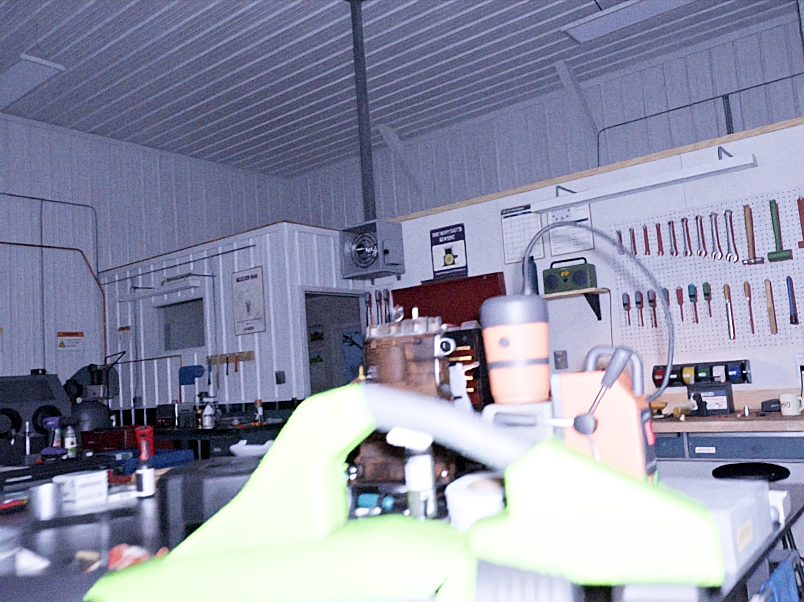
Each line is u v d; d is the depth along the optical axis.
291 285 6.228
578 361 4.399
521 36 6.701
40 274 7.637
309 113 8.219
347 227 5.258
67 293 7.844
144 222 8.702
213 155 9.438
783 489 1.583
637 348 4.155
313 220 10.457
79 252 8.011
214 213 9.583
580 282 4.203
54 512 2.007
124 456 4.378
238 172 10.004
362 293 6.955
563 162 8.027
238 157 9.597
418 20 6.251
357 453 8.795
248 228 10.028
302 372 6.230
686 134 7.204
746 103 6.867
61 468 3.664
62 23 5.838
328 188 10.293
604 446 1.050
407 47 6.750
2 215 7.402
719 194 3.927
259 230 6.437
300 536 0.700
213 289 6.830
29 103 7.360
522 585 0.618
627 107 7.594
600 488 0.616
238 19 6.002
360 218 9.888
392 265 5.151
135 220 8.626
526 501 0.633
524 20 6.390
